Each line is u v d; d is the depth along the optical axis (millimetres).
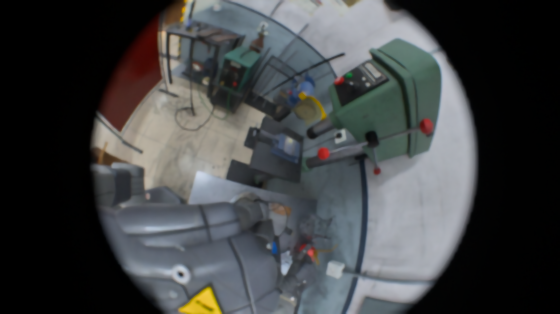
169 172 814
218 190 389
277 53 1091
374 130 244
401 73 91
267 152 513
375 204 398
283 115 1019
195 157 1036
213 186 382
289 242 502
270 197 516
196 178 348
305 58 1118
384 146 293
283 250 469
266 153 508
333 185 644
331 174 684
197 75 995
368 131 253
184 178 911
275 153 521
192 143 1041
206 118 1197
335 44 839
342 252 421
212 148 1182
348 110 214
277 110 1994
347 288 281
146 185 603
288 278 70
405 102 139
